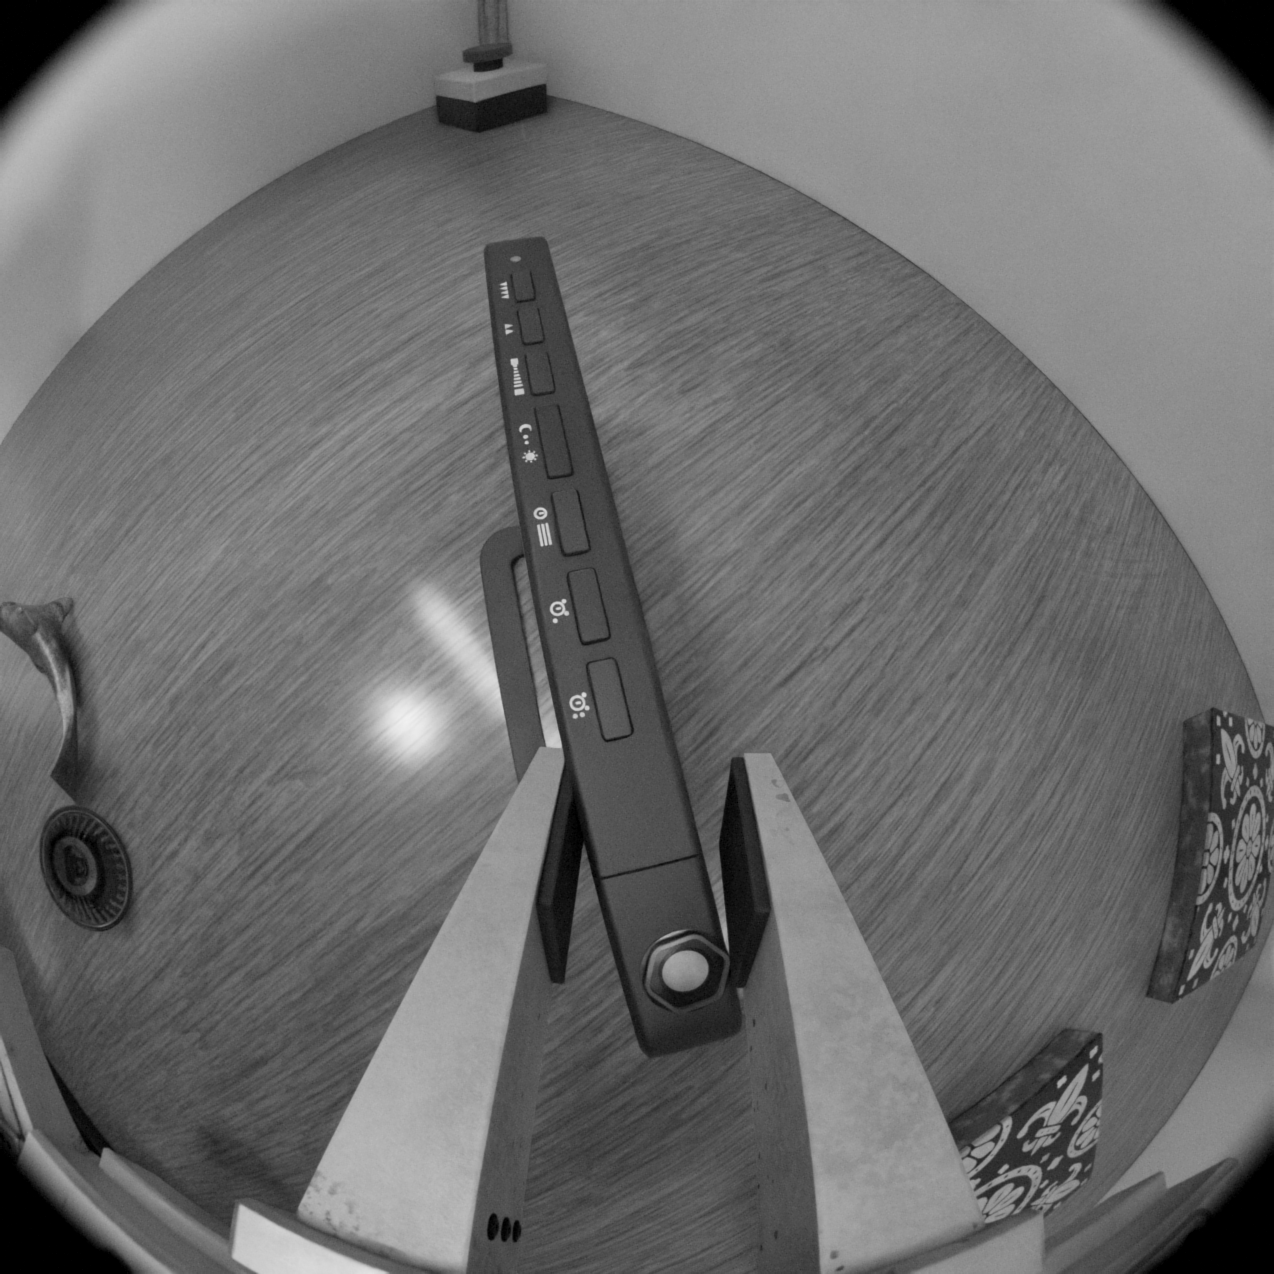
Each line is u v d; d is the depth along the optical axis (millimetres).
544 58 290
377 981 143
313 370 212
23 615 129
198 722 162
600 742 85
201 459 196
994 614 195
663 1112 135
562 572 93
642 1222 115
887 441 215
